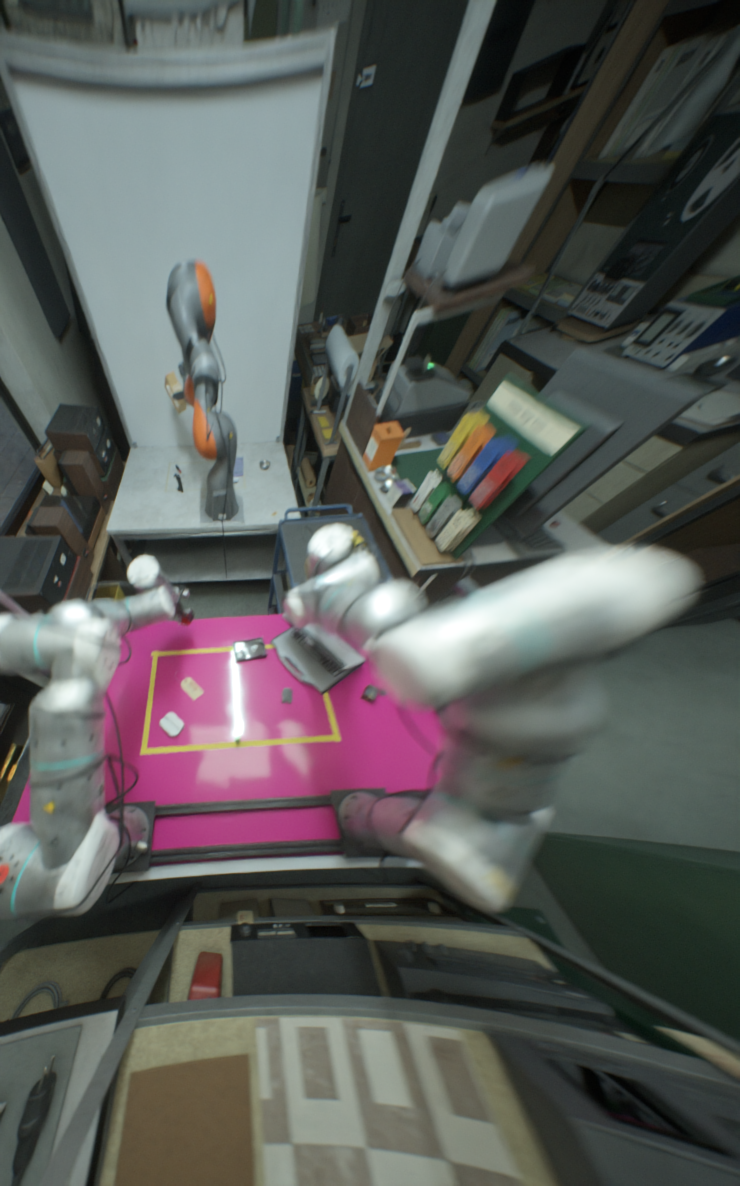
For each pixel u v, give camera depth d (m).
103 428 1.983
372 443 1.420
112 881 0.765
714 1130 0.490
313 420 2.151
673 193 2.090
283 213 1.524
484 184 3.741
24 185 2.289
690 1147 0.462
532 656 0.237
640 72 2.515
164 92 1.378
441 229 1.222
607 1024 0.700
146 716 1.002
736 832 1.472
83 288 1.660
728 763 1.611
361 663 1.017
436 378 1.432
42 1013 0.621
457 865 0.399
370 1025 0.555
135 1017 0.566
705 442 1.672
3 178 2.026
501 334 2.959
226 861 0.776
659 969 1.114
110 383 1.897
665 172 2.212
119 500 1.815
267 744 0.936
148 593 0.748
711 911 0.994
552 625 0.232
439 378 1.443
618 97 2.532
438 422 1.557
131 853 0.727
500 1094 0.535
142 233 1.548
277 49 1.332
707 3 2.254
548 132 3.585
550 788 0.340
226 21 1.383
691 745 1.650
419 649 0.247
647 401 0.795
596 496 1.904
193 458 2.082
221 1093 0.527
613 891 1.157
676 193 2.080
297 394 4.311
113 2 1.373
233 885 1.337
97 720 0.427
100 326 1.743
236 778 0.883
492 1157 0.513
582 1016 0.717
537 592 0.243
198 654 1.138
